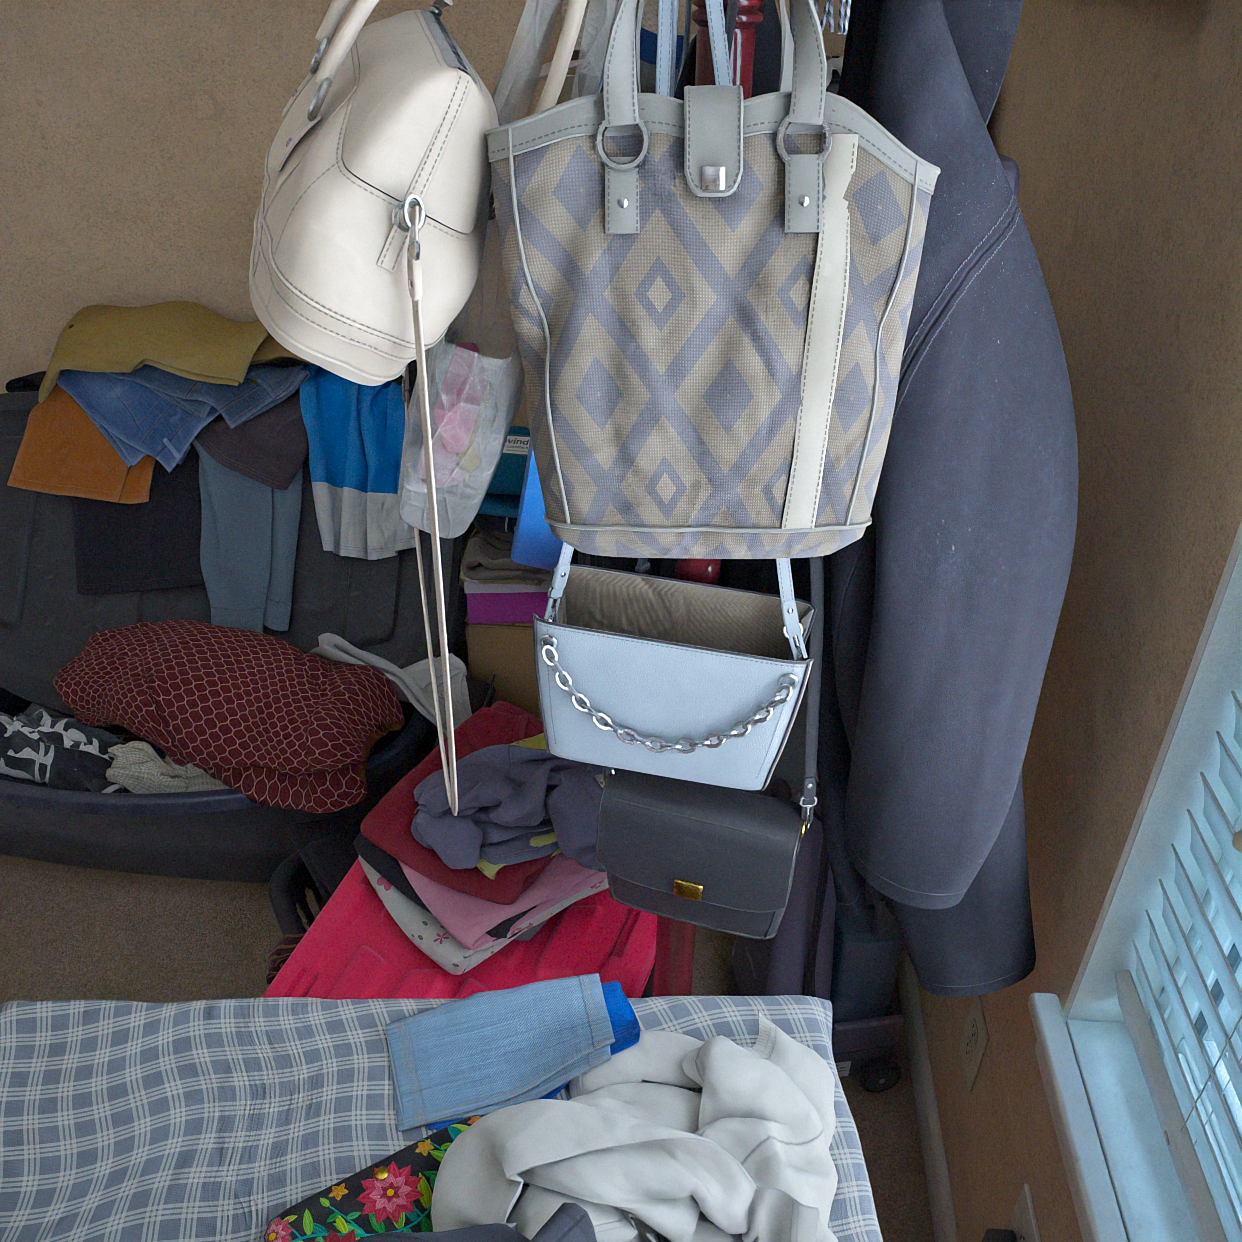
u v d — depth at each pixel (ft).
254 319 7.720
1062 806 3.886
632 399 2.251
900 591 2.798
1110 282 3.683
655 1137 2.579
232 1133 2.958
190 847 6.594
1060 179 4.278
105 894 6.890
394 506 6.906
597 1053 3.058
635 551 2.400
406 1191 2.752
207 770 5.955
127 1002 3.314
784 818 3.468
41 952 6.478
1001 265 2.503
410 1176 2.787
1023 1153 4.036
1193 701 2.947
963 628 2.836
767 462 2.274
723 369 2.222
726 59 2.439
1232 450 2.758
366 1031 3.248
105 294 7.711
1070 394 2.731
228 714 5.703
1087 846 3.616
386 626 6.856
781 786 5.636
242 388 6.711
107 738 6.310
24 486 7.088
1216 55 2.926
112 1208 2.766
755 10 2.470
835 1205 2.804
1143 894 3.350
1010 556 2.785
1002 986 3.739
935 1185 5.160
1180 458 3.067
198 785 6.210
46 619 7.041
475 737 5.588
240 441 6.773
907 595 2.797
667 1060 3.040
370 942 5.035
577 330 2.223
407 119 2.151
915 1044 5.810
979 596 2.807
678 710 3.081
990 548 2.761
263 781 5.842
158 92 6.932
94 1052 3.162
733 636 3.268
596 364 2.249
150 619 6.996
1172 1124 3.030
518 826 4.903
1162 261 3.252
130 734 7.222
